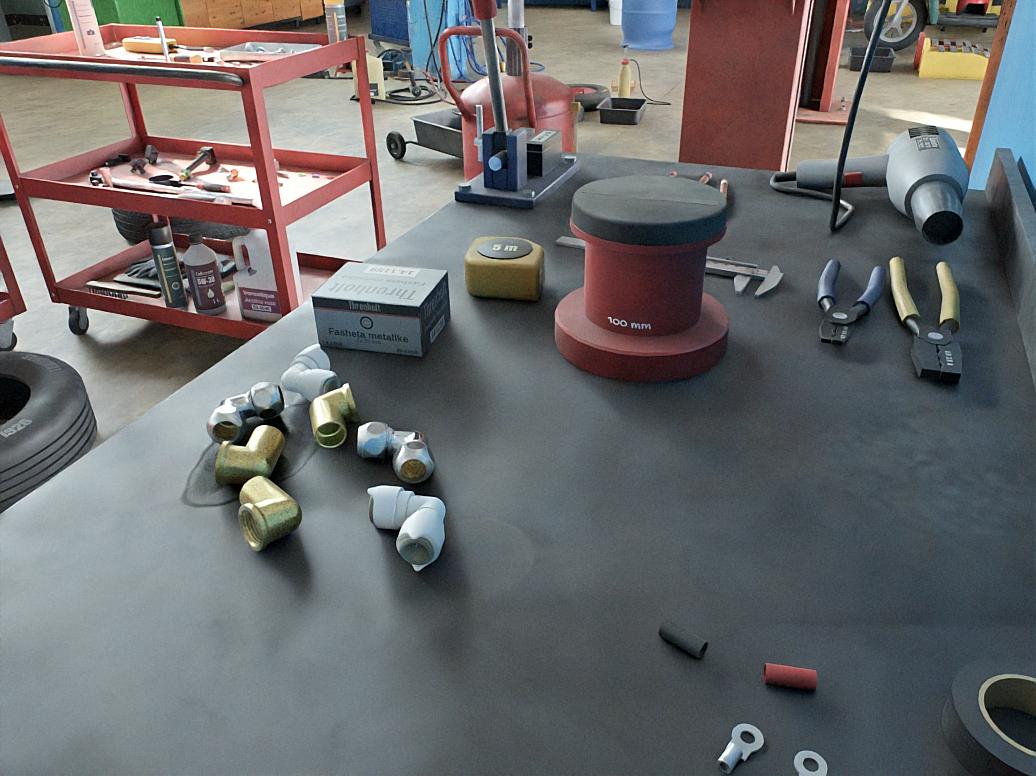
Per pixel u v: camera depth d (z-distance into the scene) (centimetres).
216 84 192.0
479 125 104.2
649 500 49.2
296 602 42.6
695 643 38.8
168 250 237.4
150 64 196.2
